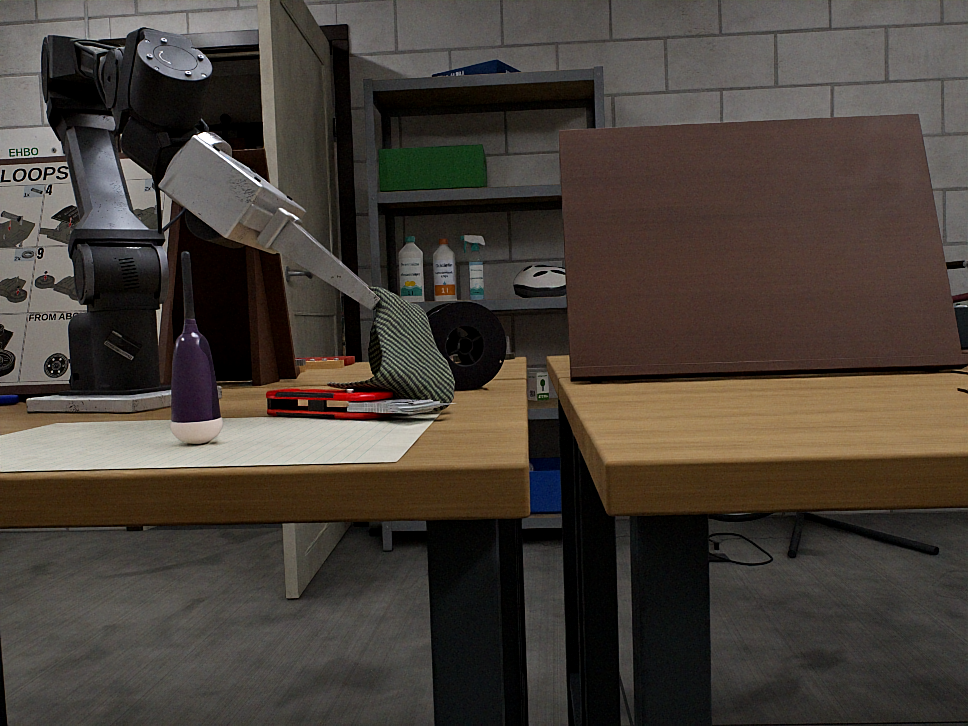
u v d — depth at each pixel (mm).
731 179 969
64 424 681
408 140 3407
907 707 1741
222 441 542
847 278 928
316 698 1891
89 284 794
